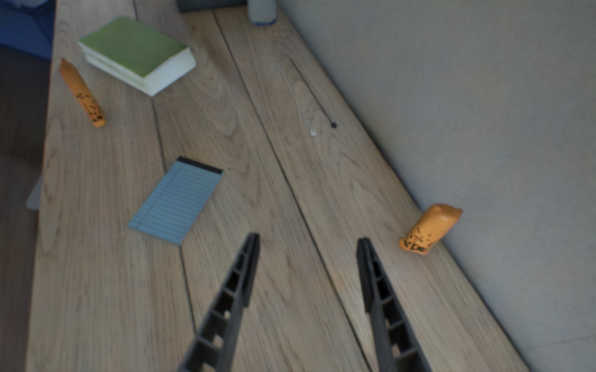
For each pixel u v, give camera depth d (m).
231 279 0.119
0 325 1.001
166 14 0.706
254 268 0.128
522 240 0.314
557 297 0.295
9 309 1.029
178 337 0.335
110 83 0.561
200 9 0.719
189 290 0.364
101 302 0.350
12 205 1.245
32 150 1.406
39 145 1.425
